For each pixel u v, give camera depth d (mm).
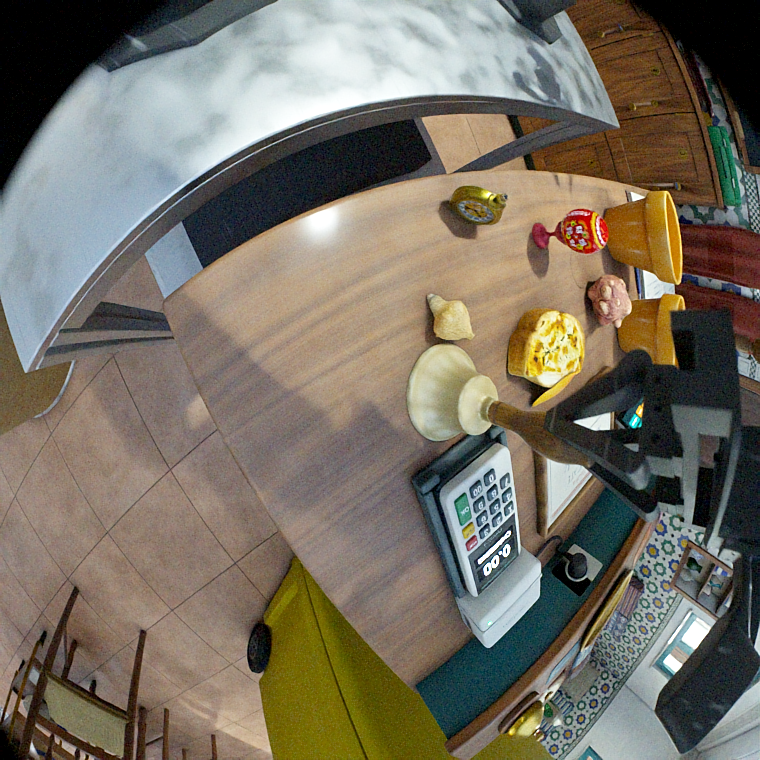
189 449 806
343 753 526
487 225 243
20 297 55
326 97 126
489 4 102
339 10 80
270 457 222
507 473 298
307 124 135
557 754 2381
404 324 240
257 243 167
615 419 478
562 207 278
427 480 276
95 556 672
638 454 91
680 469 79
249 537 995
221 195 446
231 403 195
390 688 672
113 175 75
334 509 263
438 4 96
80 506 608
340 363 227
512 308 288
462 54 138
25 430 401
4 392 186
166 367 695
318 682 704
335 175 550
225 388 190
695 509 117
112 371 592
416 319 244
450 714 370
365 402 247
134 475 718
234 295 172
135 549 769
